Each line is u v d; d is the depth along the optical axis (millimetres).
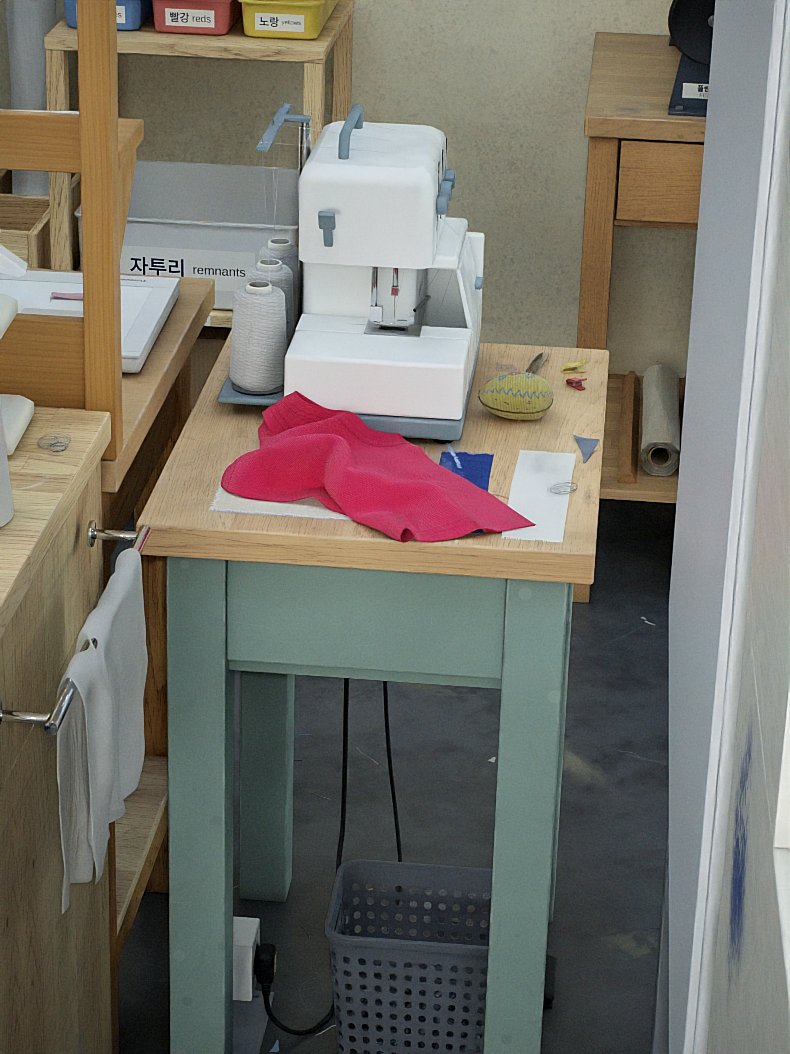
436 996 2828
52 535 2233
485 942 2967
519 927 2683
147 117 4482
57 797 2376
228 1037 2807
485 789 3560
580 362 2951
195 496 2583
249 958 2927
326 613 2571
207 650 2591
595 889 3326
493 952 2698
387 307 2820
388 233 2734
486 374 2937
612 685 3865
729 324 1543
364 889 2959
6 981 2212
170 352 2797
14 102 4346
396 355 2714
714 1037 1218
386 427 2725
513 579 2527
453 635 2566
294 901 3278
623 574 4239
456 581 2543
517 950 2694
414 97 4421
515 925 2682
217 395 2850
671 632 2269
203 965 2740
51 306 2856
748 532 1388
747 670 1145
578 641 4001
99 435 2411
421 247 2739
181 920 2721
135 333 2778
